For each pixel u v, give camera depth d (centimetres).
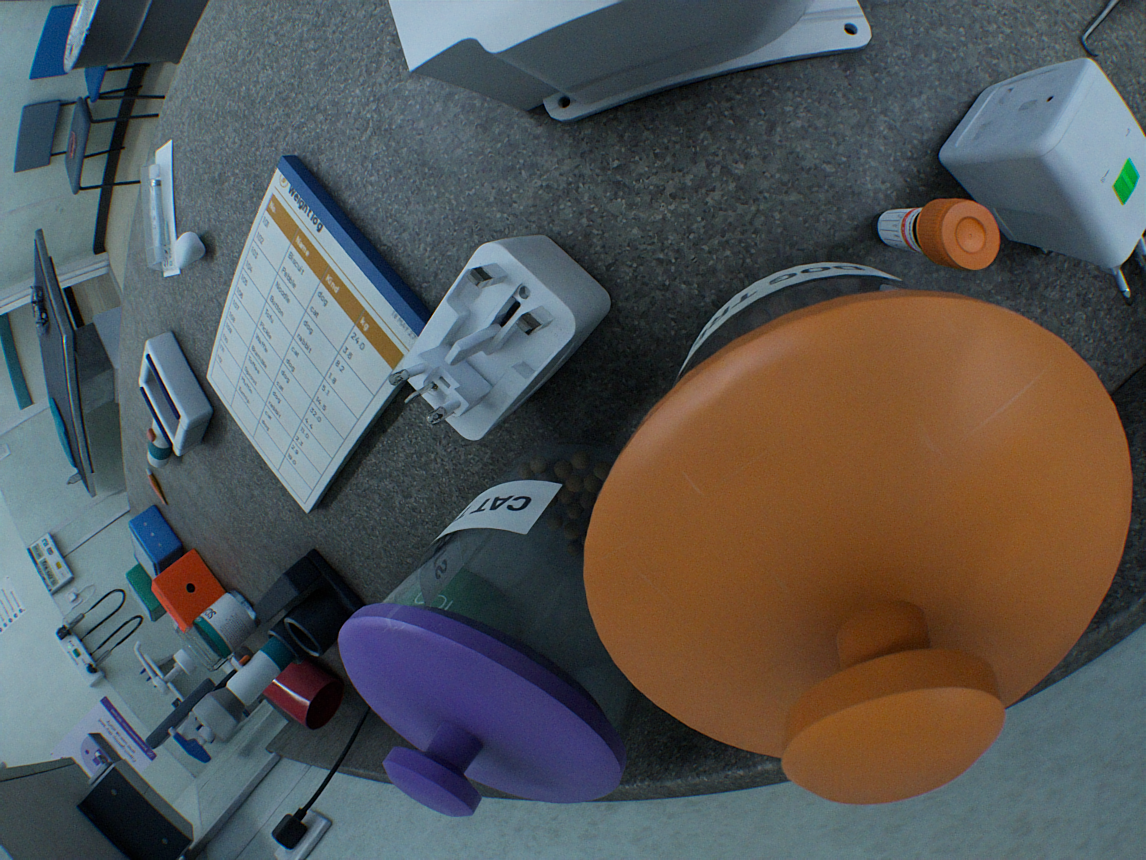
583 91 13.5
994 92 8.5
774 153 14.2
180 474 44.1
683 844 14.4
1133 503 8.2
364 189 20.2
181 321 31.1
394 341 22.2
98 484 155.7
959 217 7.1
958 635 5.7
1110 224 5.4
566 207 17.7
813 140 13.4
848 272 9.1
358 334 22.9
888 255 14.2
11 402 181.4
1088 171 5.1
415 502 28.4
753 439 5.8
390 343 22.4
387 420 26.2
